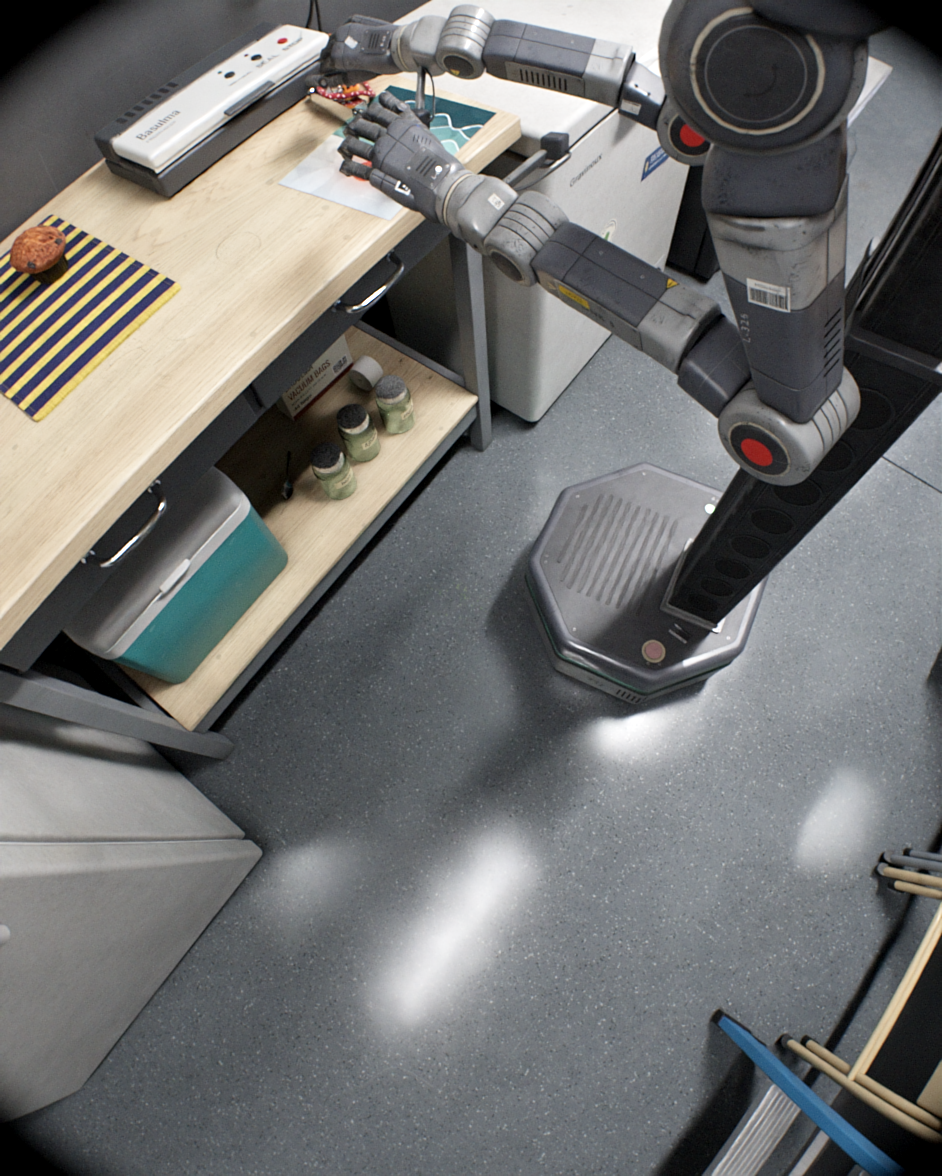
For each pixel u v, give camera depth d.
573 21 1.095
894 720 1.428
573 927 1.316
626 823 1.385
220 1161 1.168
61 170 0.903
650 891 1.333
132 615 1.033
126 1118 1.200
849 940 1.269
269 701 1.523
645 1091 1.192
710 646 1.262
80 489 0.702
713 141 0.310
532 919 1.326
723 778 1.407
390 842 1.396
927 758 1.392
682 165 1.496
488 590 1.595
